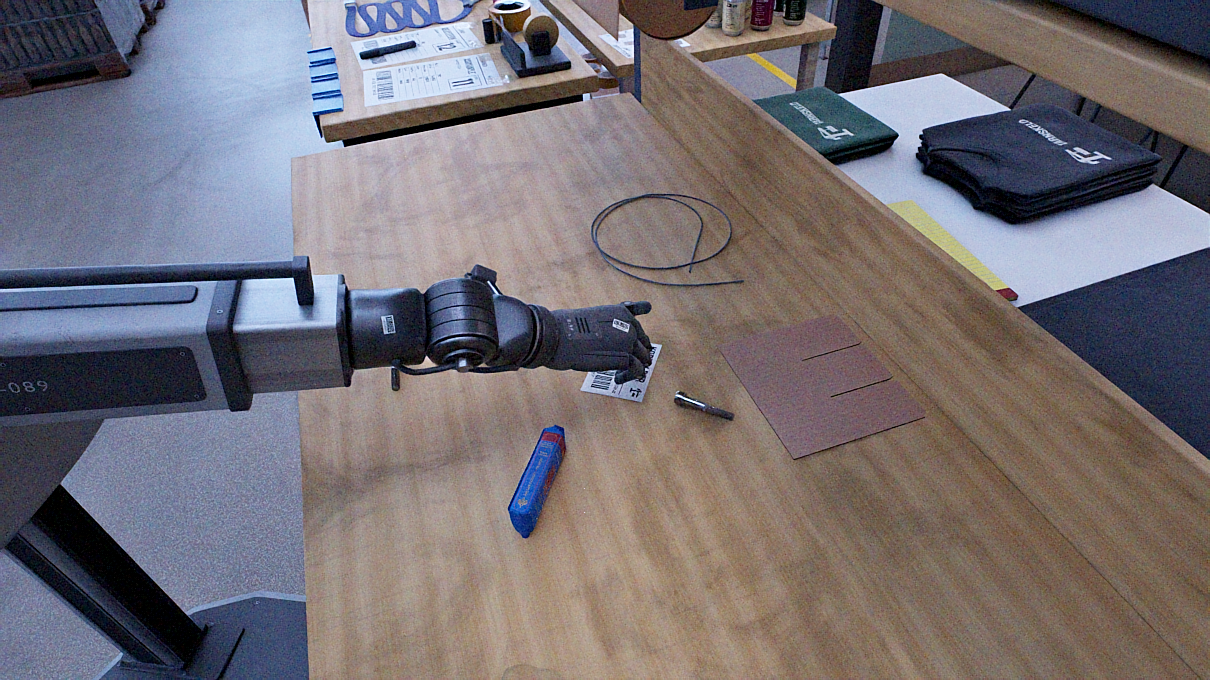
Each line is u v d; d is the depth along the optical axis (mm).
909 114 1548
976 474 707
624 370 790
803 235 957
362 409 811
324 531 690
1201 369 931
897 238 771
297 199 1181
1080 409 599
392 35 1786
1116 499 587
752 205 1075
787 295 934
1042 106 1409
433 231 1088
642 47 1328
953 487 697
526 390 823
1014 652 574
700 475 721
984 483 699
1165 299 1040
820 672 569
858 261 852
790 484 708
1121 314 1020
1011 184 1206
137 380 547
